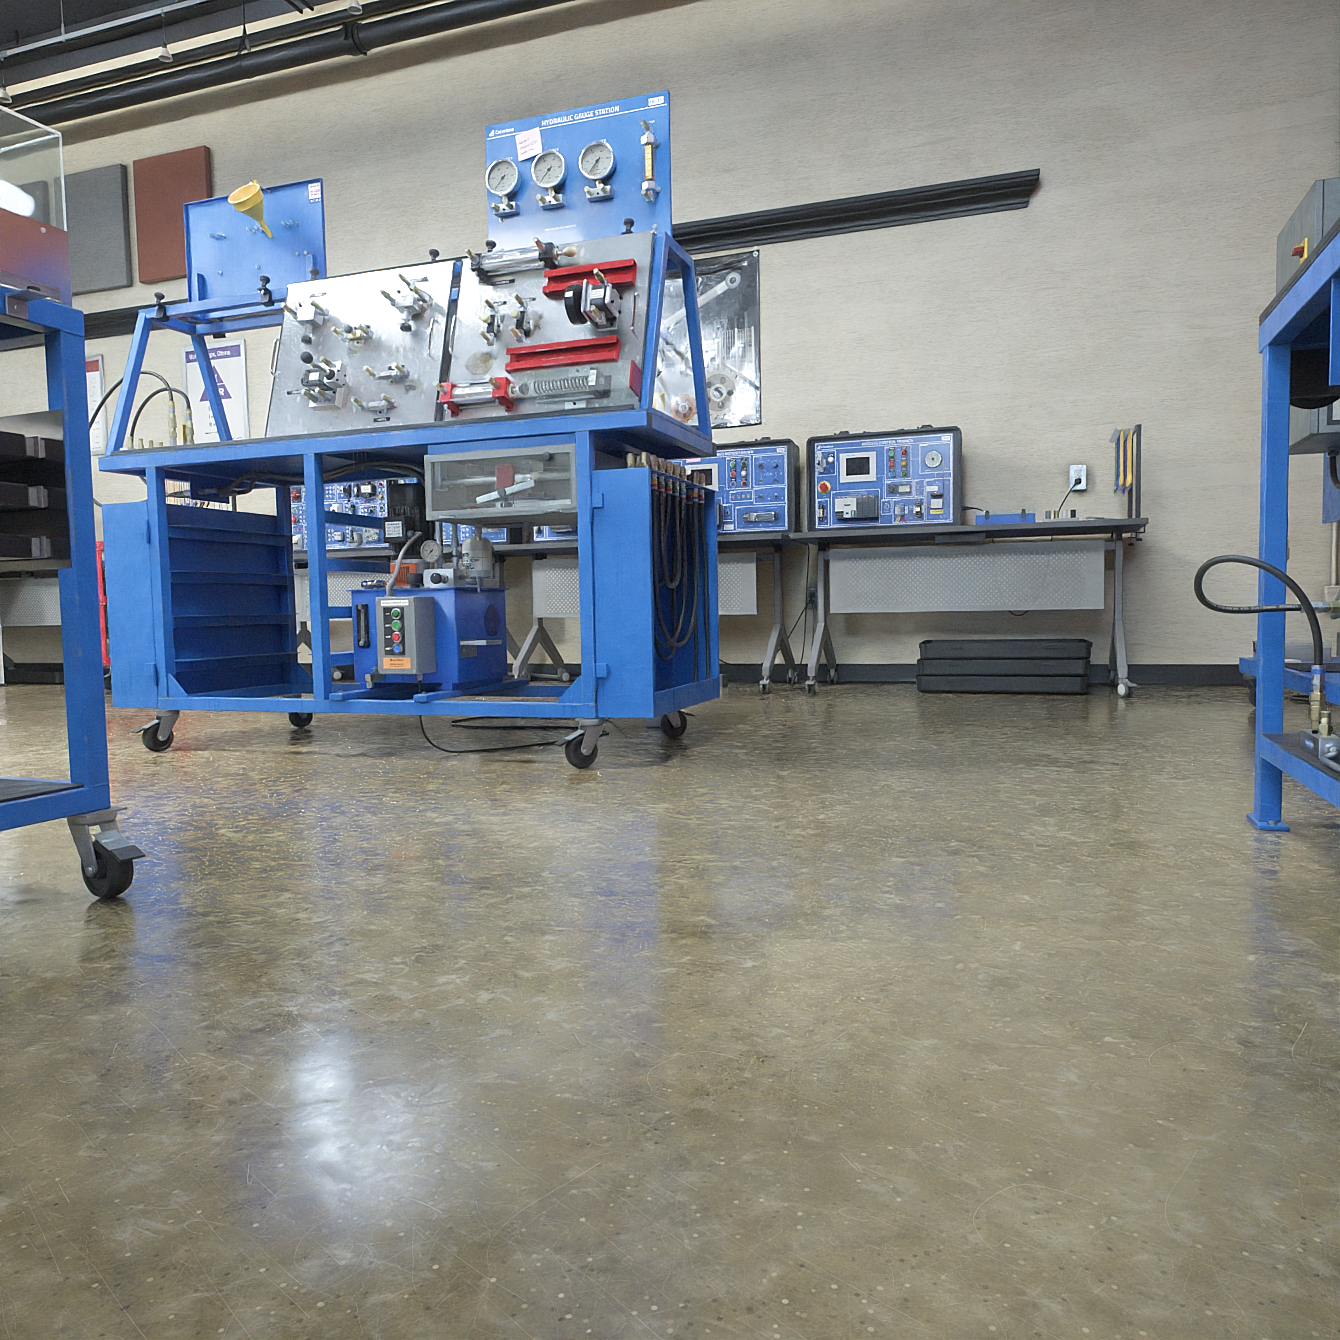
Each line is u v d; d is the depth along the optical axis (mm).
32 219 1432
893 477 4844
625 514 2576
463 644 2918
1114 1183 724
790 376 5272
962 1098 852
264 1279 637
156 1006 1086
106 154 6676
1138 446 4316
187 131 6446
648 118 2728
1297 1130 791
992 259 4907
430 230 5915
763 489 5060
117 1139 811
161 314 3230
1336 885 1453
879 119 5037
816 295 5199
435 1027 1018
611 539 2594
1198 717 3495
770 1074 902
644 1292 619
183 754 3050
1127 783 2281
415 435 2760
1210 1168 741
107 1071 933
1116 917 1327
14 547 1458
